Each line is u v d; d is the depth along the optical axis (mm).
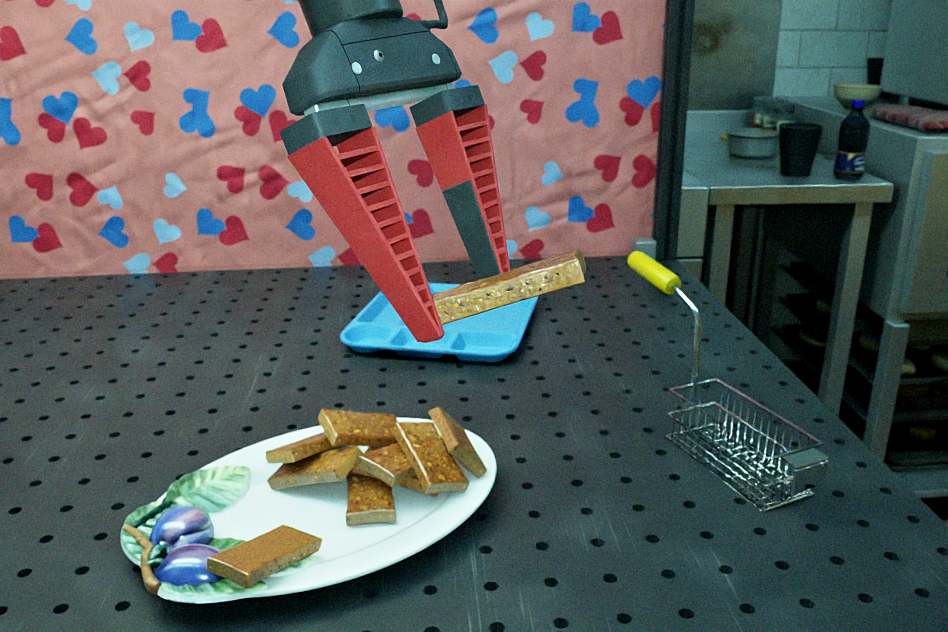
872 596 668
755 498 805
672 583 690
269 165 1457
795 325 2479
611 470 858
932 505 2059
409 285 401
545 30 1411
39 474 860
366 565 677
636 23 1419
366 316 1247
